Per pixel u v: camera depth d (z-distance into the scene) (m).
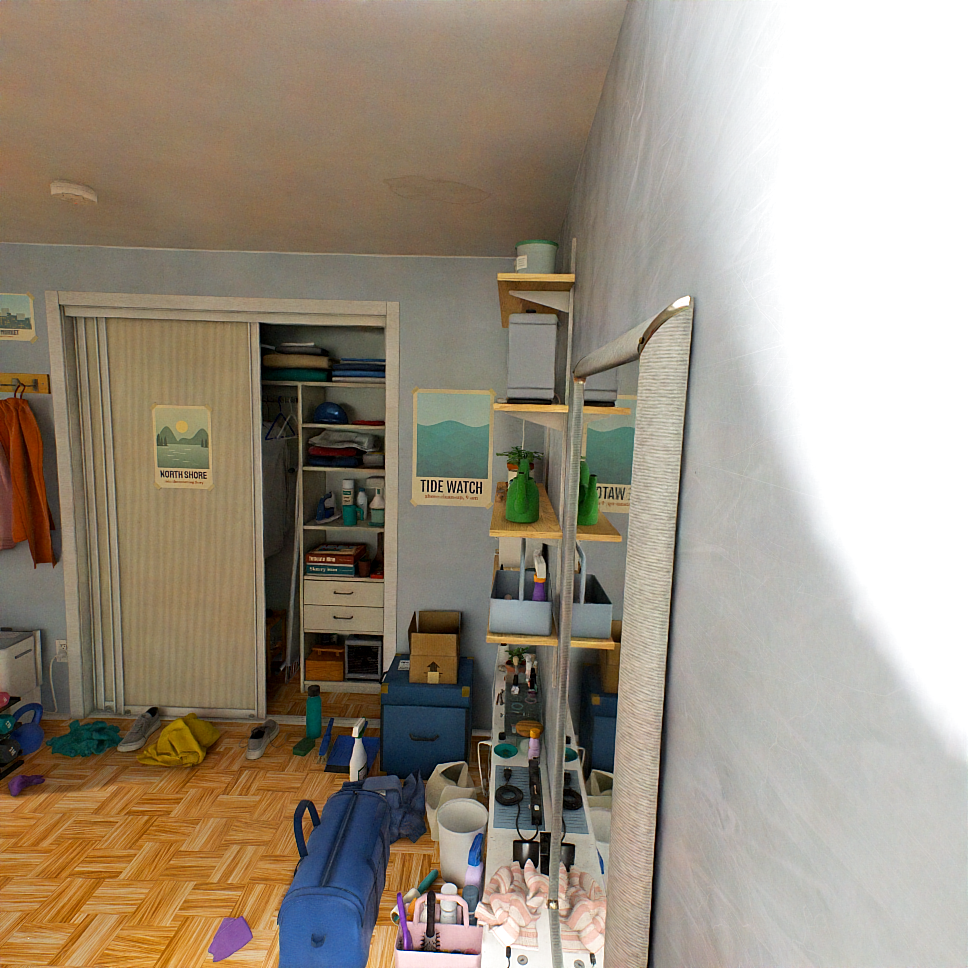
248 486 2.988
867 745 0.284
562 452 1.744
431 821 2.335
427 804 2.428
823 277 0.336
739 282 0.458
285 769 2.736
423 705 2.633
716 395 0.498
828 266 0.331
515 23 1.078
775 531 0.382
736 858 0.433
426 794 2.421
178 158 1.745
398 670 2.782
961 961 0.229
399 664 2.839
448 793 2.397
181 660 3.118
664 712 0.625
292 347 3.272
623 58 1.027
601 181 1.229
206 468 2.985
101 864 2.193
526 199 1.978
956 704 0.231
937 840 0.240
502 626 1.706
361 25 1.098
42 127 1.590
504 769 2.021
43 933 1.929
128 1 1.068
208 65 1.252
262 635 3.084
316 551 3.377
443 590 2.973
